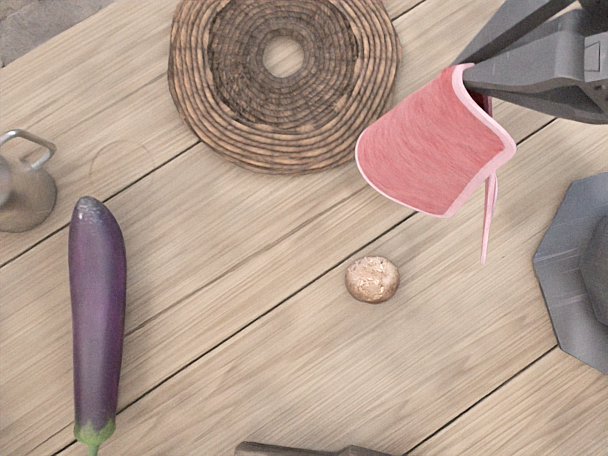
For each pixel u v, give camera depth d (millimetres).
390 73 612
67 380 570
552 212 600
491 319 581
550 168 607
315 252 592
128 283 586
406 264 590
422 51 628
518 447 561
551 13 259
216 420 564
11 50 1429
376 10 623
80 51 627
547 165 608
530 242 594
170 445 560
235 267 589
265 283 586
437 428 564
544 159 609
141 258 590
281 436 562
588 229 588
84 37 629
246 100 612
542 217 599
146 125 613
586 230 587
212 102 599
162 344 576
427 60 627
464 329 580
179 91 606
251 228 596
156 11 635
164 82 621
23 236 593
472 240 595
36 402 566
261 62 616
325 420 565
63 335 577
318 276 589
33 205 561
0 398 567
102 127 613
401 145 403
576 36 240
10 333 577
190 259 590
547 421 566
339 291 585
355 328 579
